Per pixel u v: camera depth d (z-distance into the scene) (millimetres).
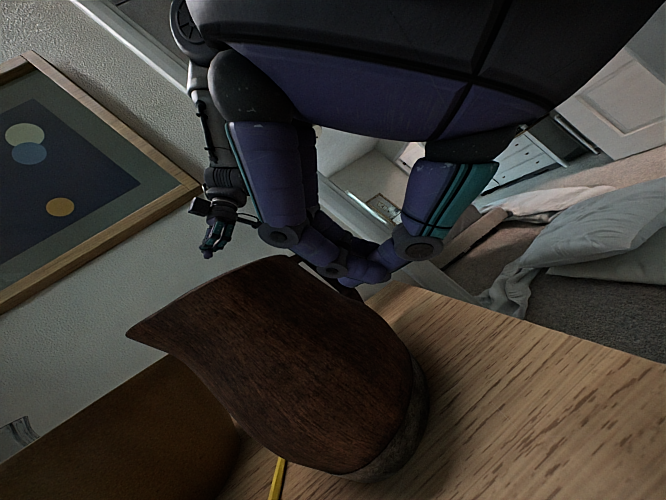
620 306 645
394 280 346
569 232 741
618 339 575
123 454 131
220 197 274
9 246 308
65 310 320
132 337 94
